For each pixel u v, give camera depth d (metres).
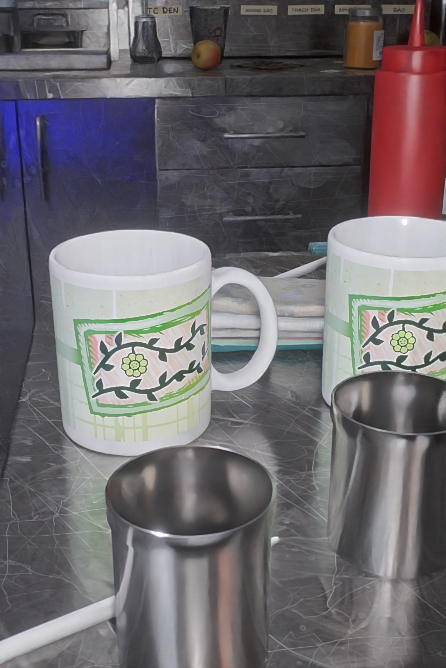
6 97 1.749
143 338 0.426
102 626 0.337
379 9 1.857
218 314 0.556
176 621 0.289
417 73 0.603
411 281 0.444
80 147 1.841
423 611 0.344
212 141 1.867
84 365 0.437
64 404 0.462
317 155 1.903
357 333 0.466
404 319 0.453
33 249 1.913
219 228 1.941
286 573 0.366
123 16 2.300
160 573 0.283
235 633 0.296
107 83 1.760
